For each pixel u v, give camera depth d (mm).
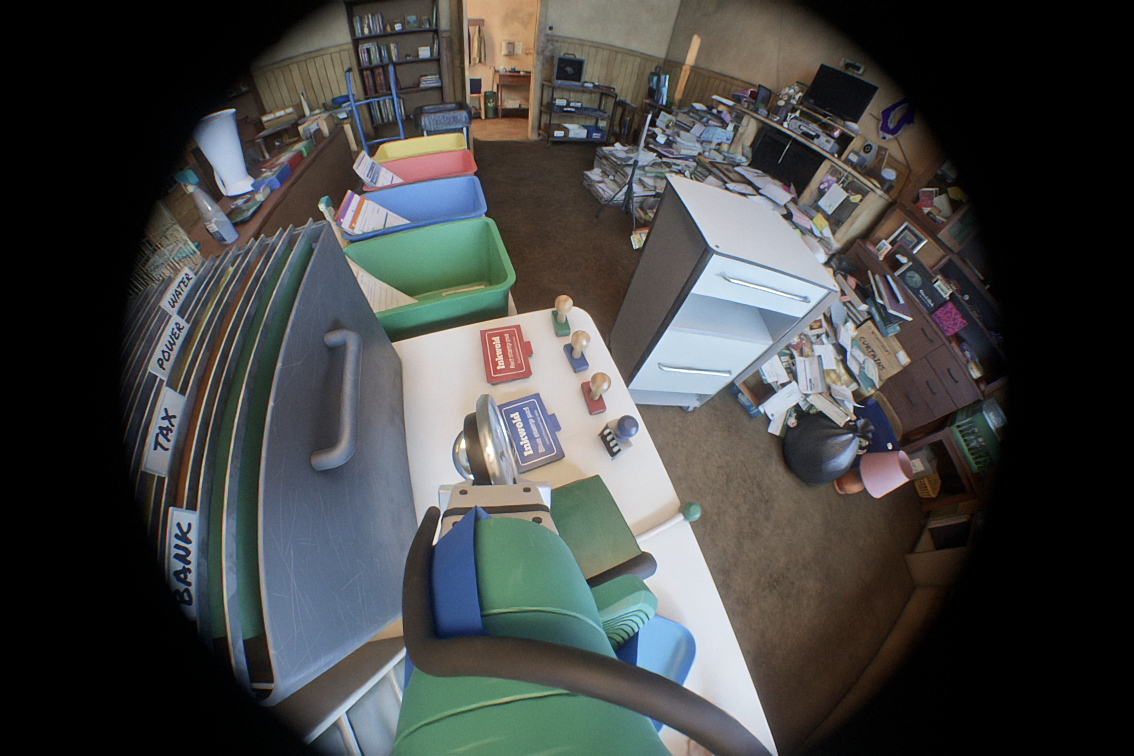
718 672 253
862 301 1261
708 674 252
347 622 121
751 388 1351
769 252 551
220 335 138
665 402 1187
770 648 768
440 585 74
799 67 1305
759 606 866
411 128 2505
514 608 65
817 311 687
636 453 410
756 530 1040
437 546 102
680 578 322
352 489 191
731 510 1081
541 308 1525
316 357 179
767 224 652
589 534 277
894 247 1161
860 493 1169
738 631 813
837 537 1031
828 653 729
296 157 786
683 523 362
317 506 140
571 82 2365
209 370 125
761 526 1050
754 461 1213
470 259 728
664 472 399
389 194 722
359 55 1501
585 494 313
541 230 1932
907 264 1087
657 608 300
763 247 558
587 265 1774
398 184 733
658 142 2161
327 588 119
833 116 1187
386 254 609
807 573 938
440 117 1271
